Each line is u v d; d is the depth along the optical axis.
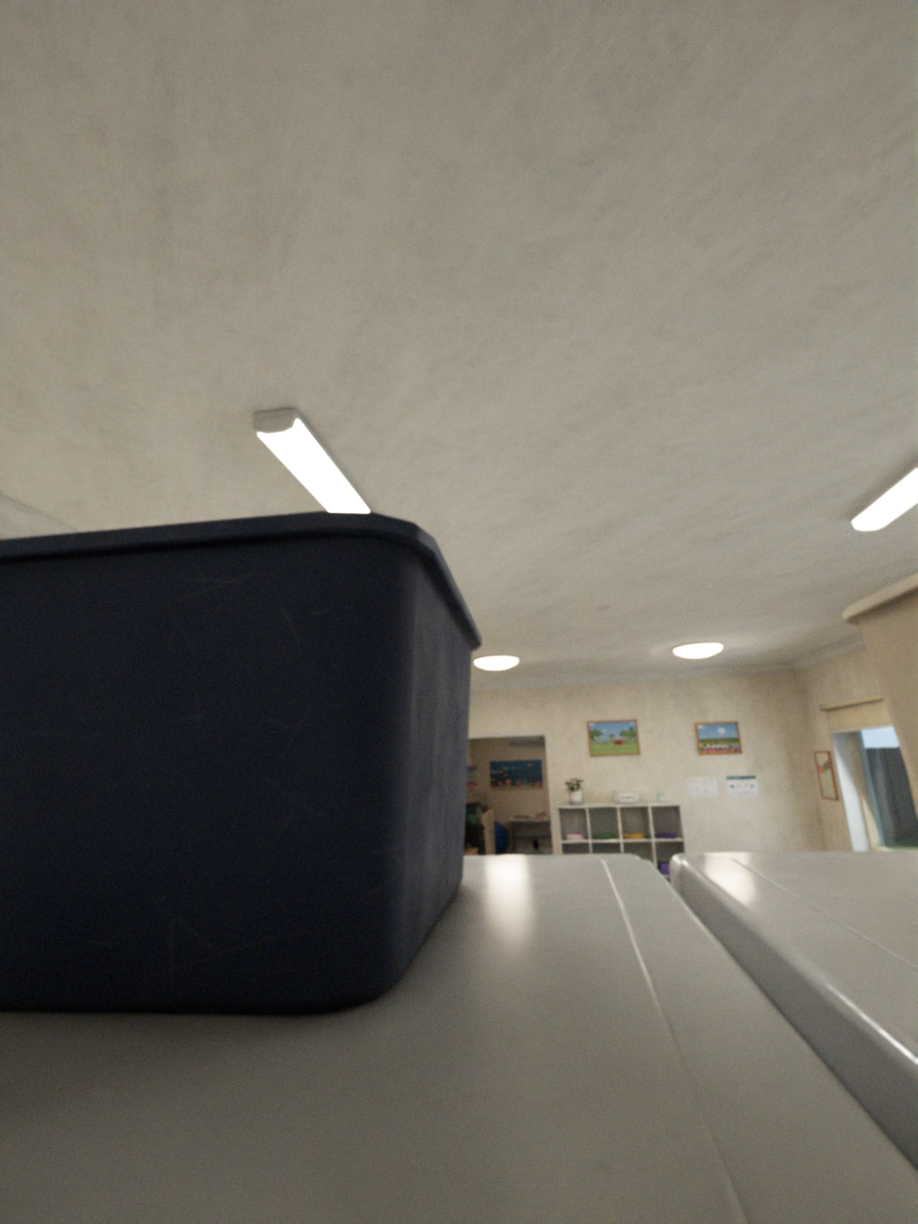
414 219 1.012
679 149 0.911
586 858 0.504
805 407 1.611
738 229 1.055
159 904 0.205
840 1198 0.107
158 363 1.345
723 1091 0.143
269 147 0.887
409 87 0.815
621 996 0.201
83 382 1.401
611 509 2.229
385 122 0.858
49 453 1.703
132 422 1.567
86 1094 0.152
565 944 0.260
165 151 0.887
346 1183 0.116
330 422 1.600
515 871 0.435
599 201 0.992
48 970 0.205
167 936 0.202
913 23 0.763
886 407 1.624
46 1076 0.162
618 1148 0.123
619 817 6.013
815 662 5.873
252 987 0.196
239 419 1.571
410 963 0.243
